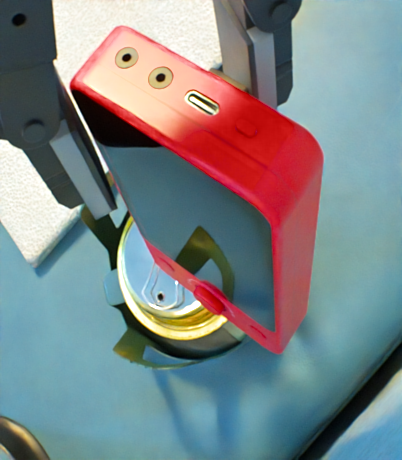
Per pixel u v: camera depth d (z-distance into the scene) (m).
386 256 0.316
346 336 0.319
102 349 0.358
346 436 0.324
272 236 0.133
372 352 0.323
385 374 0.396
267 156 0.128
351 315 0.318
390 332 0.322
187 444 0.336
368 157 0.324
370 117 0.326
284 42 0.142
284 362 0.326
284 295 0.171
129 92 0.139
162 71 0.140
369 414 0.310
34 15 0.095
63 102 0.133
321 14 0.341
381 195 0.320
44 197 0.368
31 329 0.373
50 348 0.368
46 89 0.115
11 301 0.380
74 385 0.360
